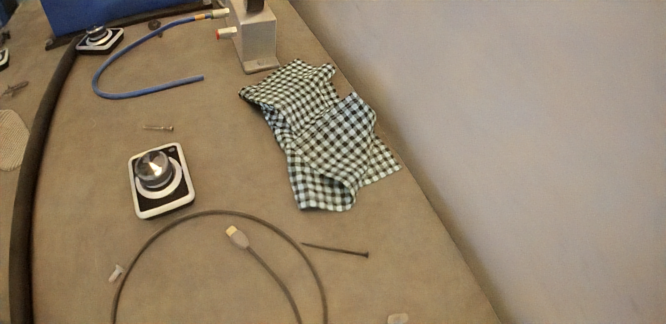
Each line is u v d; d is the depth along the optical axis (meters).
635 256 0.129
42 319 0.173
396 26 0.313
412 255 0.272
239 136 0.328
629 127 0.125
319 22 0.493
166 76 0.373
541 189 0.199
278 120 0.318
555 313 0.196
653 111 0.108
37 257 0.204
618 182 0.138
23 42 0.398
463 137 0.269
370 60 0.383
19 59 0.366
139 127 0.316
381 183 0.317
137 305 0.206
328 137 0.319
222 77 0.384
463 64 0.244
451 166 0.295
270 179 0.301
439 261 0.271
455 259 0.273
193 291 0.224
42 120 0.279
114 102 0.334
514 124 0.211
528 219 0.216
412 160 0.357
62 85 0.340
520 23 0.179
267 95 0.333
